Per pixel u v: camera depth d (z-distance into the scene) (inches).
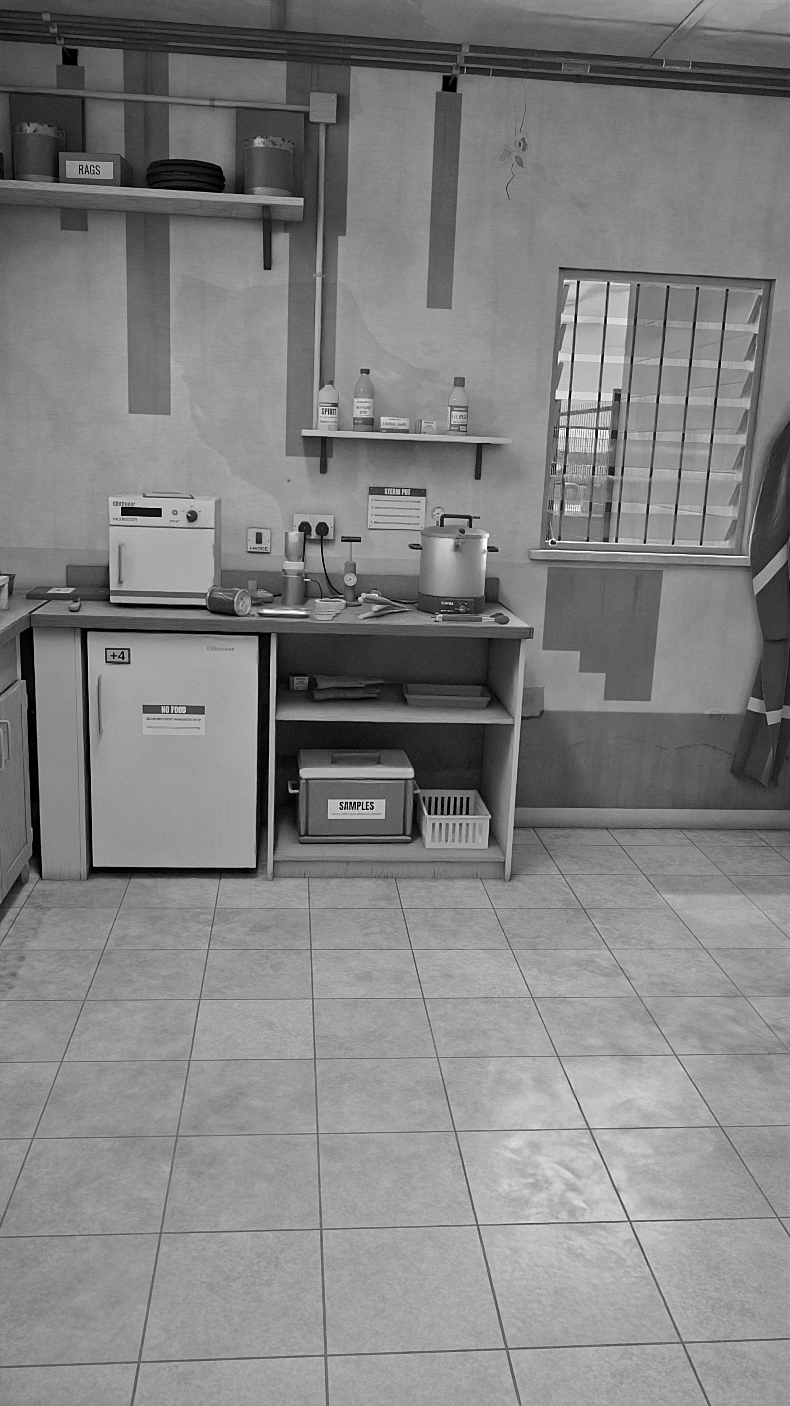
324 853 148.98
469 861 150.98
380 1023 112.26
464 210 151.46
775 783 175.21
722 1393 69.26
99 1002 114.19
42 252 148.13
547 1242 81.94
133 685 139.95
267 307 152.19
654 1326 74.40
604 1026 113.45
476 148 149.77
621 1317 75.06
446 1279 77.87
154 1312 73.87
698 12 128.96
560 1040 110.39
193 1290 75.93
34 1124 93.52
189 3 133.11
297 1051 106.45
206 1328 72.71
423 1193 86.80
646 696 169.99
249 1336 72.20
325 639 163.63
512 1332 73.40
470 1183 88.22
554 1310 75.44
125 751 141.85
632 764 172.39
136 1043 106.71
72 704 140.09
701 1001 119.54
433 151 149.39
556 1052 108.13
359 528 160.28
